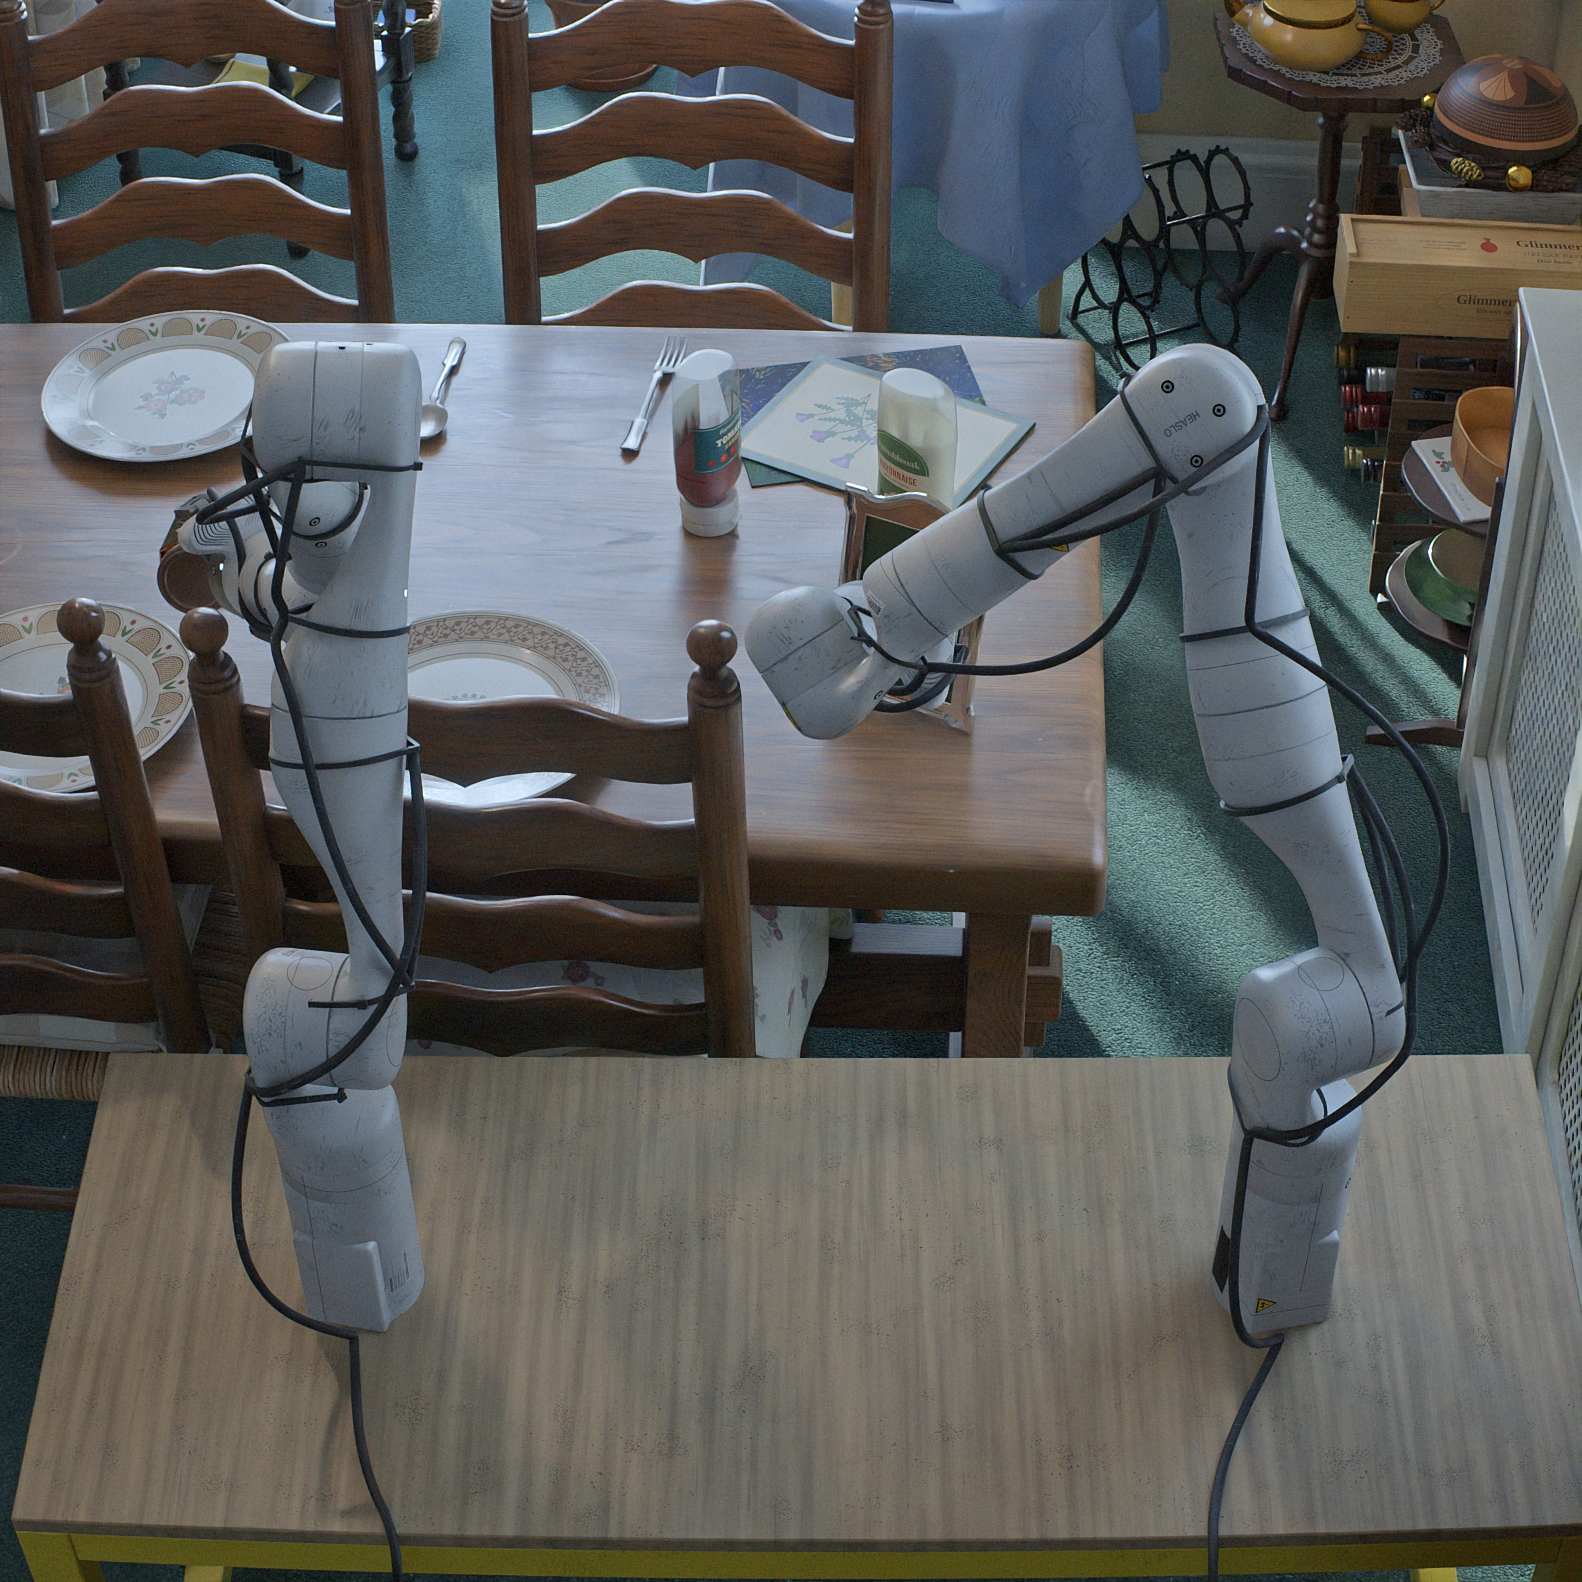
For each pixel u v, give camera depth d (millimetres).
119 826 2425
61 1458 2145
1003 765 2553
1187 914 3504
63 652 2660
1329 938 2083
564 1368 2212
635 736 2306
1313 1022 2025
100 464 2888
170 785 2541
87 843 2455
